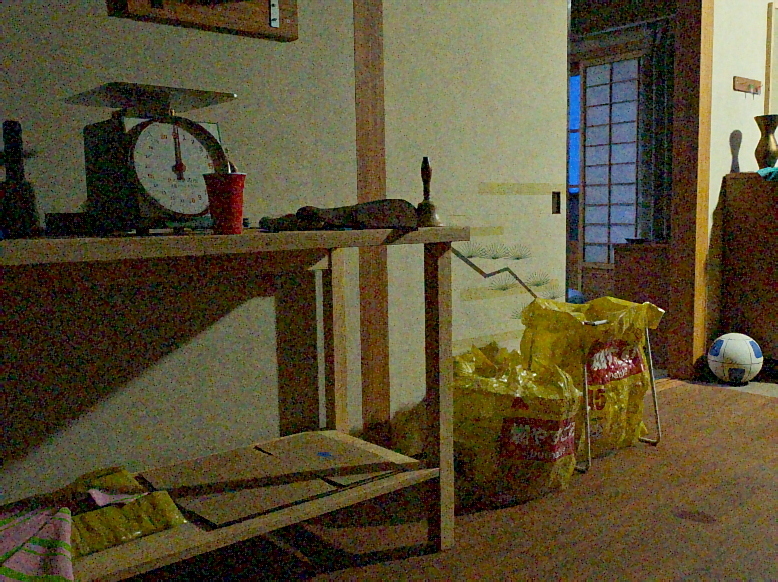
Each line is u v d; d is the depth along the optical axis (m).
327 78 2.027
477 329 2.529
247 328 1.924
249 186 1.899
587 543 1.776
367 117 2.123
